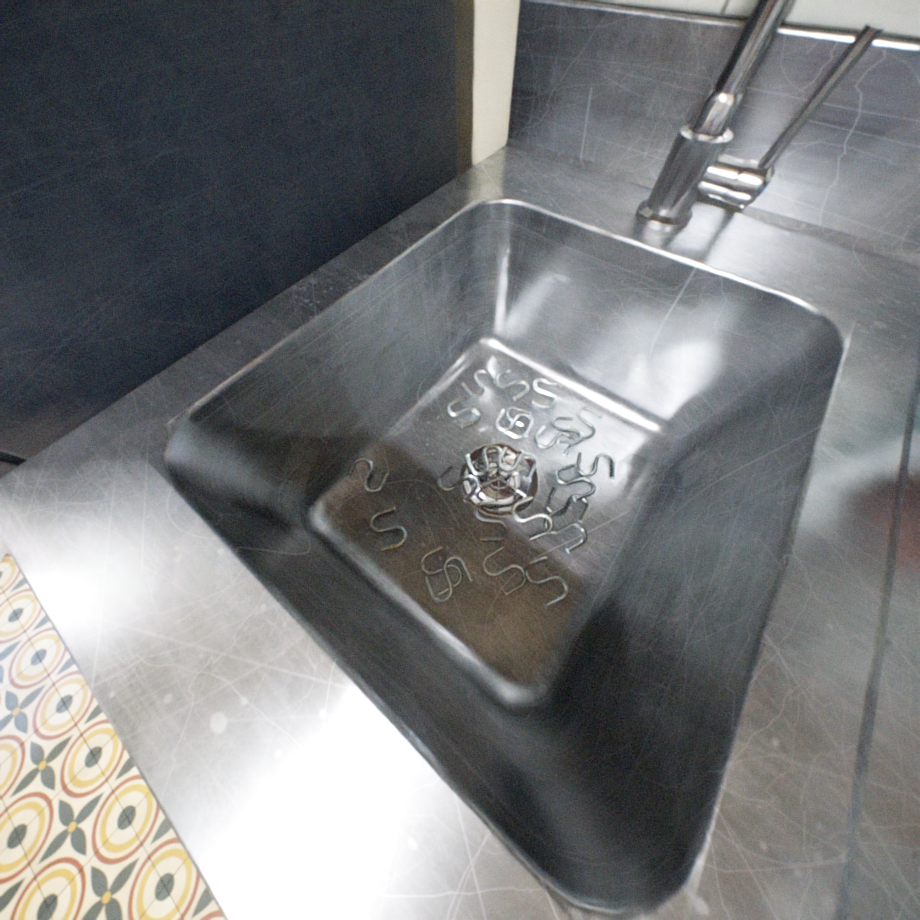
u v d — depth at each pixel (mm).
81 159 170
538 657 300
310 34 215
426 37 275
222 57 190
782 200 269
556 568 337
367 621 208
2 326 179
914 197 230
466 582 332
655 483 367
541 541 351
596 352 383
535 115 330
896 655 137
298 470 317
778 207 274
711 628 163
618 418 419
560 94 306
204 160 207
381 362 329
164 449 186
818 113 229
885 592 143
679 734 142
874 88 209
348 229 316
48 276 182
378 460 400
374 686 136
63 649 920
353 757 121
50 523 166
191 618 144
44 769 798
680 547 240
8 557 1046
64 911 689
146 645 139
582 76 288
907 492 171
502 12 298
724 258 258
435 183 372
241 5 185
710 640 159
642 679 187
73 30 149
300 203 268
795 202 266
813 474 170
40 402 208
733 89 209
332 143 262
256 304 284
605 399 424
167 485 175
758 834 109
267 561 173
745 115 249
